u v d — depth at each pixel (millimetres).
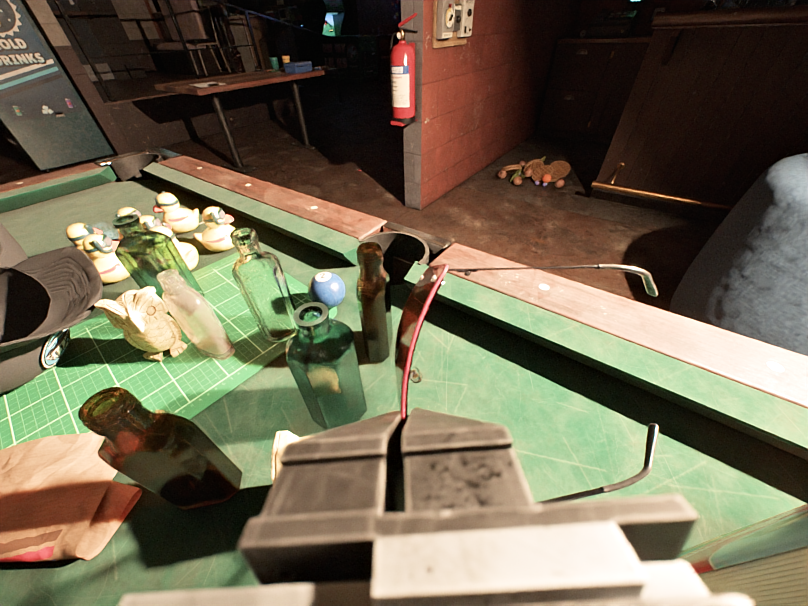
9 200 810
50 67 3207
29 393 394
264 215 670
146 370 415
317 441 76
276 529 57
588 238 2071
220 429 353
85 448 331
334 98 6506
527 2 2551
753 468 304
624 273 1778
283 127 4731
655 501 54
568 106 3556
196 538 278
